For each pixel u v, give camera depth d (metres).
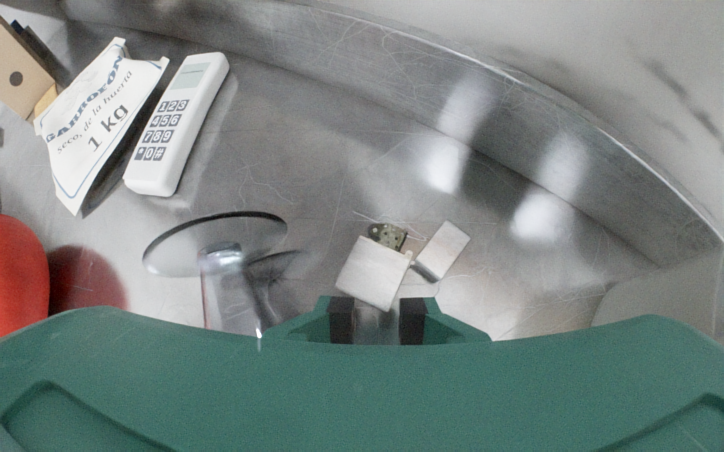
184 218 0.199
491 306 0.174
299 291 0.179
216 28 0.241
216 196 0.205
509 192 0.204
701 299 0.156
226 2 0.199
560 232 0.191
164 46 0.289
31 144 0.246
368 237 0.188
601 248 0.185
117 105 0.217
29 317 0.117
